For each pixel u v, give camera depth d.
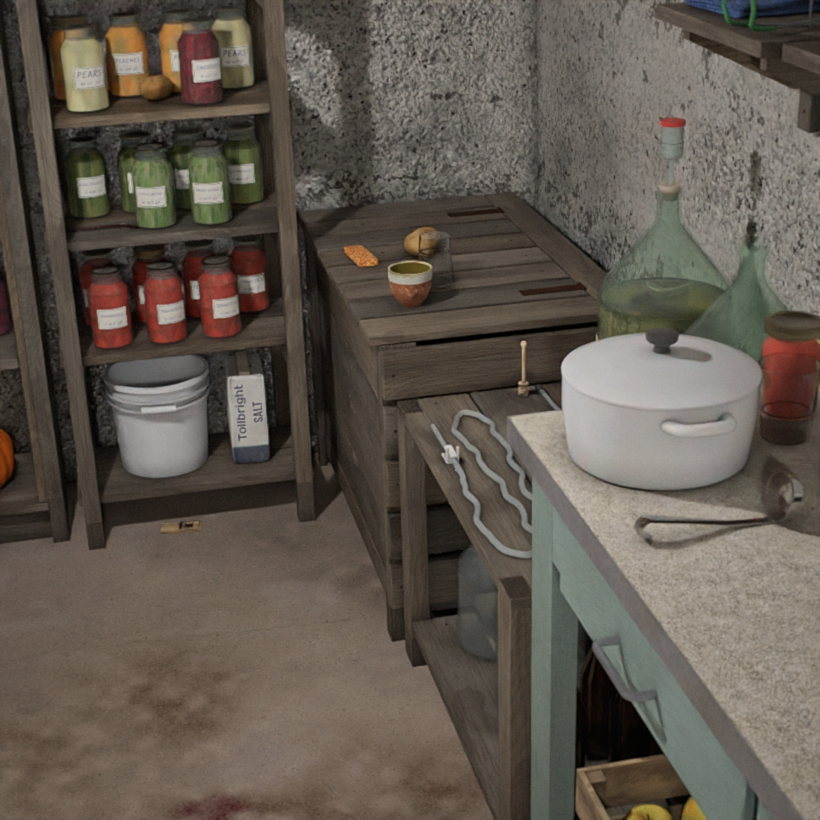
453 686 2.708
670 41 2.814
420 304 2.943
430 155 3.671
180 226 3.290
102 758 2.718
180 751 2.731
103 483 3.509
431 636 2.867
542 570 2.005
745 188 2.571
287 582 3.292
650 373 1.752
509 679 2.177
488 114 3.663
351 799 2.590
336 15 3.482
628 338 1.864
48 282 3.575
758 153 2.503
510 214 3.522
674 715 1.501
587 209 3.412
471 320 2.852
